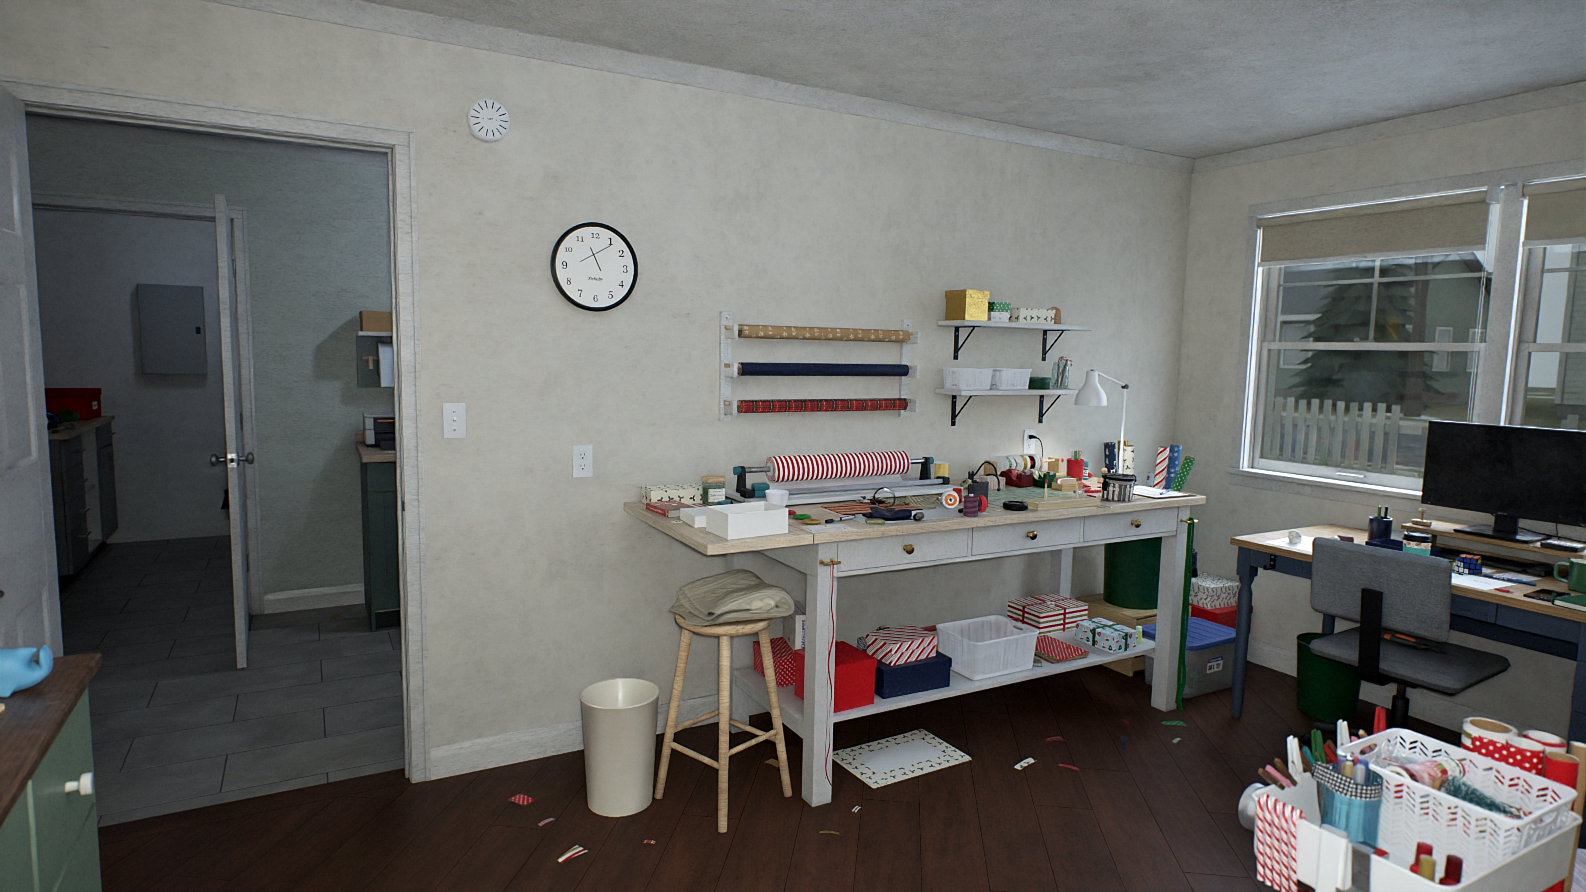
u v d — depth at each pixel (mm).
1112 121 3735
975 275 3871
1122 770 3124
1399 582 2872
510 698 3066
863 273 3589
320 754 3117
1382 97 3316
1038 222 4017
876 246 3606
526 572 3048
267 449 4633
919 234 3704
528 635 3074
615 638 3231
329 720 3397
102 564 5633
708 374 3303
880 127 3557
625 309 3122
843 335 3474
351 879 2398
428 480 2863
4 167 2118
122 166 4221
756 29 2746
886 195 3604
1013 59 2976
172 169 4316
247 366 4541
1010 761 3174
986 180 3847
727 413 3299
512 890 2365
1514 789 1436
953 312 3737
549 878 2421
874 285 3621
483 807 2784
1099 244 4218
